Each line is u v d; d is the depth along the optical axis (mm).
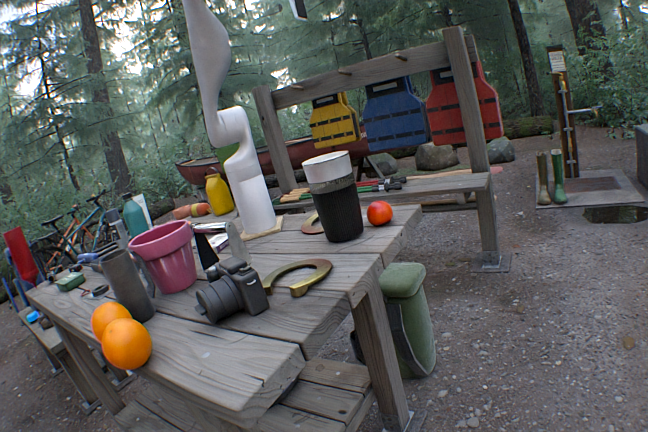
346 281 587
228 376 416
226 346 483
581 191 2568
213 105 818
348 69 2034
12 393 1702
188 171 5403
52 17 8276
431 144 4463
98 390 1087
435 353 1364
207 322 566
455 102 1868
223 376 418
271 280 626
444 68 1834
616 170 2770
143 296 614
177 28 10247
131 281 594
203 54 734
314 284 606
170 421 1058
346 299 555
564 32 11771
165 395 1202
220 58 754
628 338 1104
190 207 3151
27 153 8265
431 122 1974
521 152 4308
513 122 5146
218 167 4799
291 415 1007
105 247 1332
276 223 982
